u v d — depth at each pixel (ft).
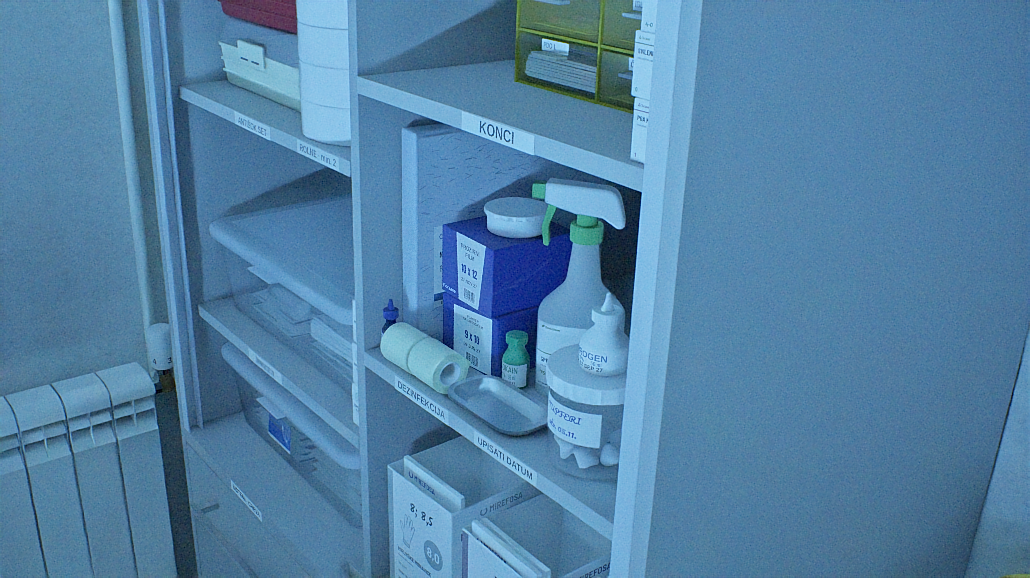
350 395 4.447
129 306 6.184
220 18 4.879
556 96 3.303
